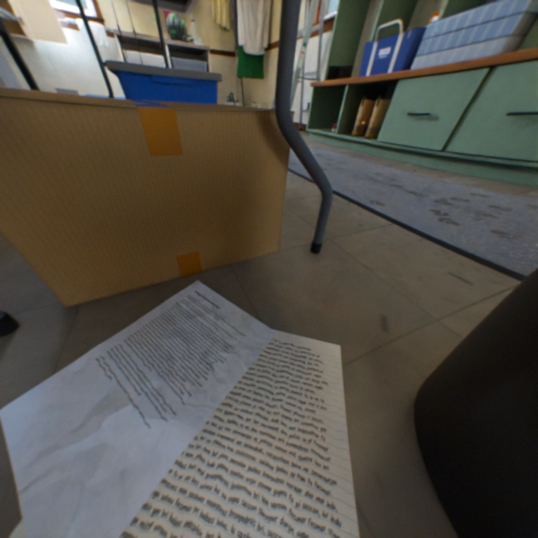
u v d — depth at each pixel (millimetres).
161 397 281
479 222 712
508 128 1016
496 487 170
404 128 1369
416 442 256
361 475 233
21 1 2727
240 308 405
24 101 248
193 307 402
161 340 345
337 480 228
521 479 155
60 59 3169
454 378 216
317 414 271
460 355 221
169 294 429
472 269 522
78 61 3230
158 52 3452
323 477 229
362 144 1722
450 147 1191
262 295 434
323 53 2371
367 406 281
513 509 162
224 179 390
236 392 288
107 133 287
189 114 313
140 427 255
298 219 718
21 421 266
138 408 269
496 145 1052
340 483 227
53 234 324
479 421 181
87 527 204
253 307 408
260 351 335
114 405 273
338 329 373
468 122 1117
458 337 370
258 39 3089
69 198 308
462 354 218
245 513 210
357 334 366
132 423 259
